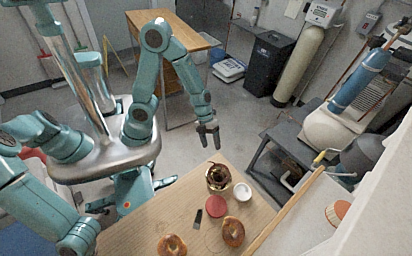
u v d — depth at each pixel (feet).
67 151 2.434
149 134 2.849
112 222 4.932
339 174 2.639
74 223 1.409
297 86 8.520
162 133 7.085
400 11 5.197
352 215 0.451
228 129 7.509
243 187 2.817
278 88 8.193
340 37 6.510
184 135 7.110
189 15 10.656
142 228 2.386
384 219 0.431
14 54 6.950
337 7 5.580
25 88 7.812
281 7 7.642
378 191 0.478
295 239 1.304
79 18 7.528
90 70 2.574
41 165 4.054
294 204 1.415
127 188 4.722
